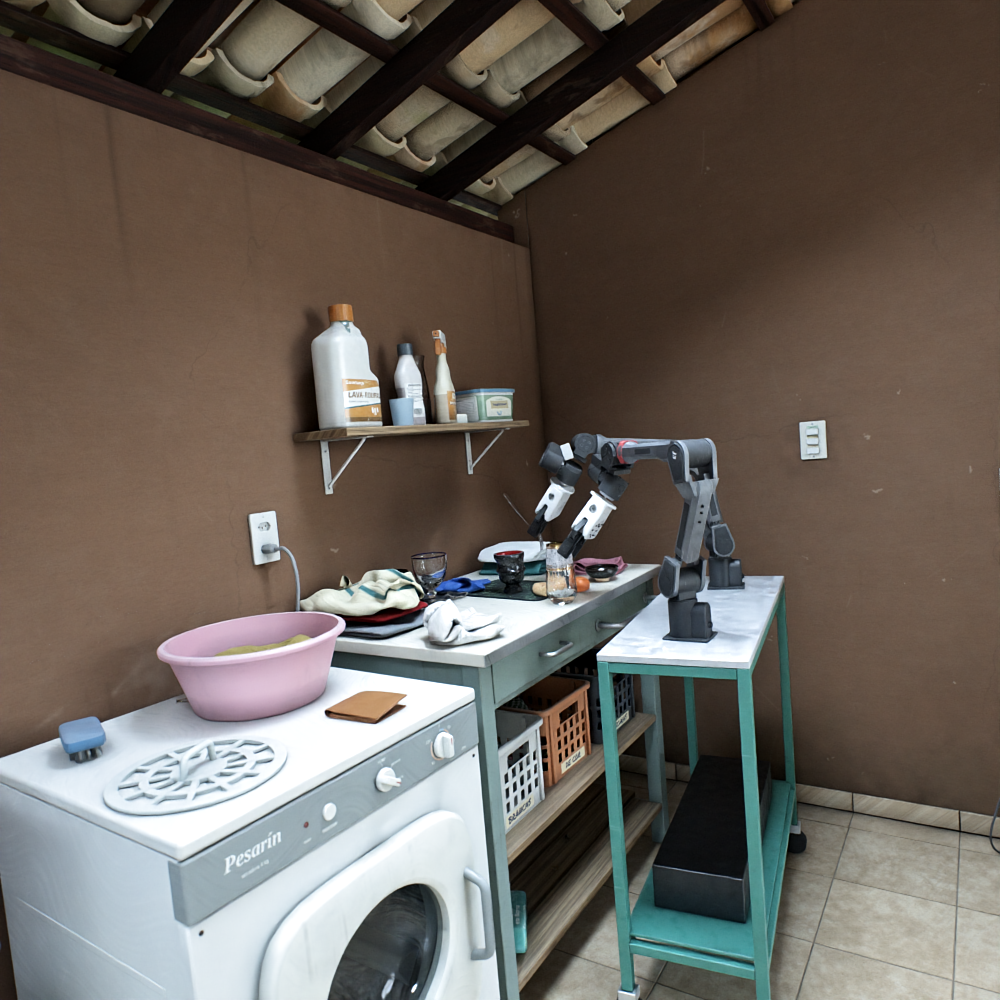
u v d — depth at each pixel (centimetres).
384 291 214.6
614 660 155.6
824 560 240.7
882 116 218.8
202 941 93.4
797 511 243.5
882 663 234.9
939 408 219.2
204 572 162.5
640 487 271.5
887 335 224.3
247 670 128.1
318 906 104.6
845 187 225.9
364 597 174.4
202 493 162.6
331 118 202.3
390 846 117.3
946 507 221.0
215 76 180.8
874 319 225.6
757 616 176.4
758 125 237.0
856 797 242.6
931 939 183.2
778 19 230.7
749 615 177.9
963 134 208.9
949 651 224.6
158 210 155.8
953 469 219.0
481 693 152.1
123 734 130.5
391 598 170.4
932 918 190.6
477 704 152.7
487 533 255.5
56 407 137.4
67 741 117.9
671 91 250.3
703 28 226.7
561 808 179.1
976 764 224.1
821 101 226.8
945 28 208.5
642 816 226.6
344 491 198.8
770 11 227.0
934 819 231.0
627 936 160.9
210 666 127.4
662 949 158.4
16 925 122.2
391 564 213.7
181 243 160.1
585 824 224.7
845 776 244.5
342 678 152.5
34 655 133.0
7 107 131.9
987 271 209.4
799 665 248.4
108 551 144.8
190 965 92.4
